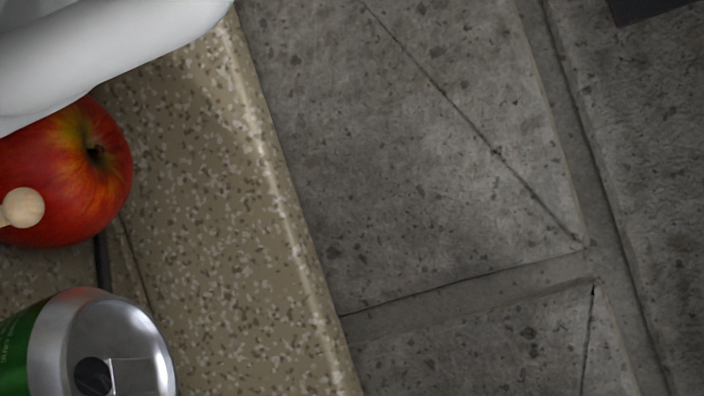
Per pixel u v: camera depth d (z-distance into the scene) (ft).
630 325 1.769
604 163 1.731
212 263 1.946
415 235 1.869
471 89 1.795
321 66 1.890
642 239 1.724
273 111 1.937
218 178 1.917
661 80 1.679
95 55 1.219
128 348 1.507
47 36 1.235
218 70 1.886
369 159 1.881
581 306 1.778
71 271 1.895
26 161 1.638
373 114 1.866
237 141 1.892
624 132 1.711
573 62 1.726
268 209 1.888
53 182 1.648
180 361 2.002
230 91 1.883
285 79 1.919
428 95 1.824
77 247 1.919
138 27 1.190
